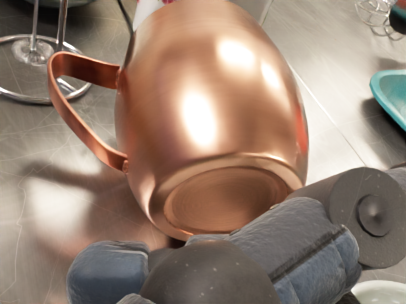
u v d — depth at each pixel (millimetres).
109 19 368
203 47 203
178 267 67
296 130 198
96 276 94
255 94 191
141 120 197
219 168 185
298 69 402
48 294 198
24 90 282
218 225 219
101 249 101
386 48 491
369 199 78
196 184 193
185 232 217
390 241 78
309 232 73
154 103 195
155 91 197
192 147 181
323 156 325
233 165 183
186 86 191
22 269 202
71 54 239
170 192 191
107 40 346
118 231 231
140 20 342
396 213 80
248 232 74
